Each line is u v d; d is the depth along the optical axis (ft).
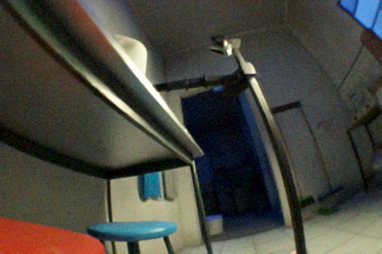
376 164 2.503
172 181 5.623
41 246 0.250
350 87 4.353
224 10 7.134
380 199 1.705
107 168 2.449
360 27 2.475
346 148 4.391
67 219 1.633
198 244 4.926
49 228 0.544
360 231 1.332
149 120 1.233
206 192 16.209
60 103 0.903
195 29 8.156
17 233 0.244
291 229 3.754
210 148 19.447
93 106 1.030
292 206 1.649
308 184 4.562
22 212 0.973
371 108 2.511
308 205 4.068
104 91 0.749
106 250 2.043
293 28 7.172
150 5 6.359
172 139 1.664
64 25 0.464
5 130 0.903
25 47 0.440
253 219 7.831
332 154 4.581
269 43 7.726
